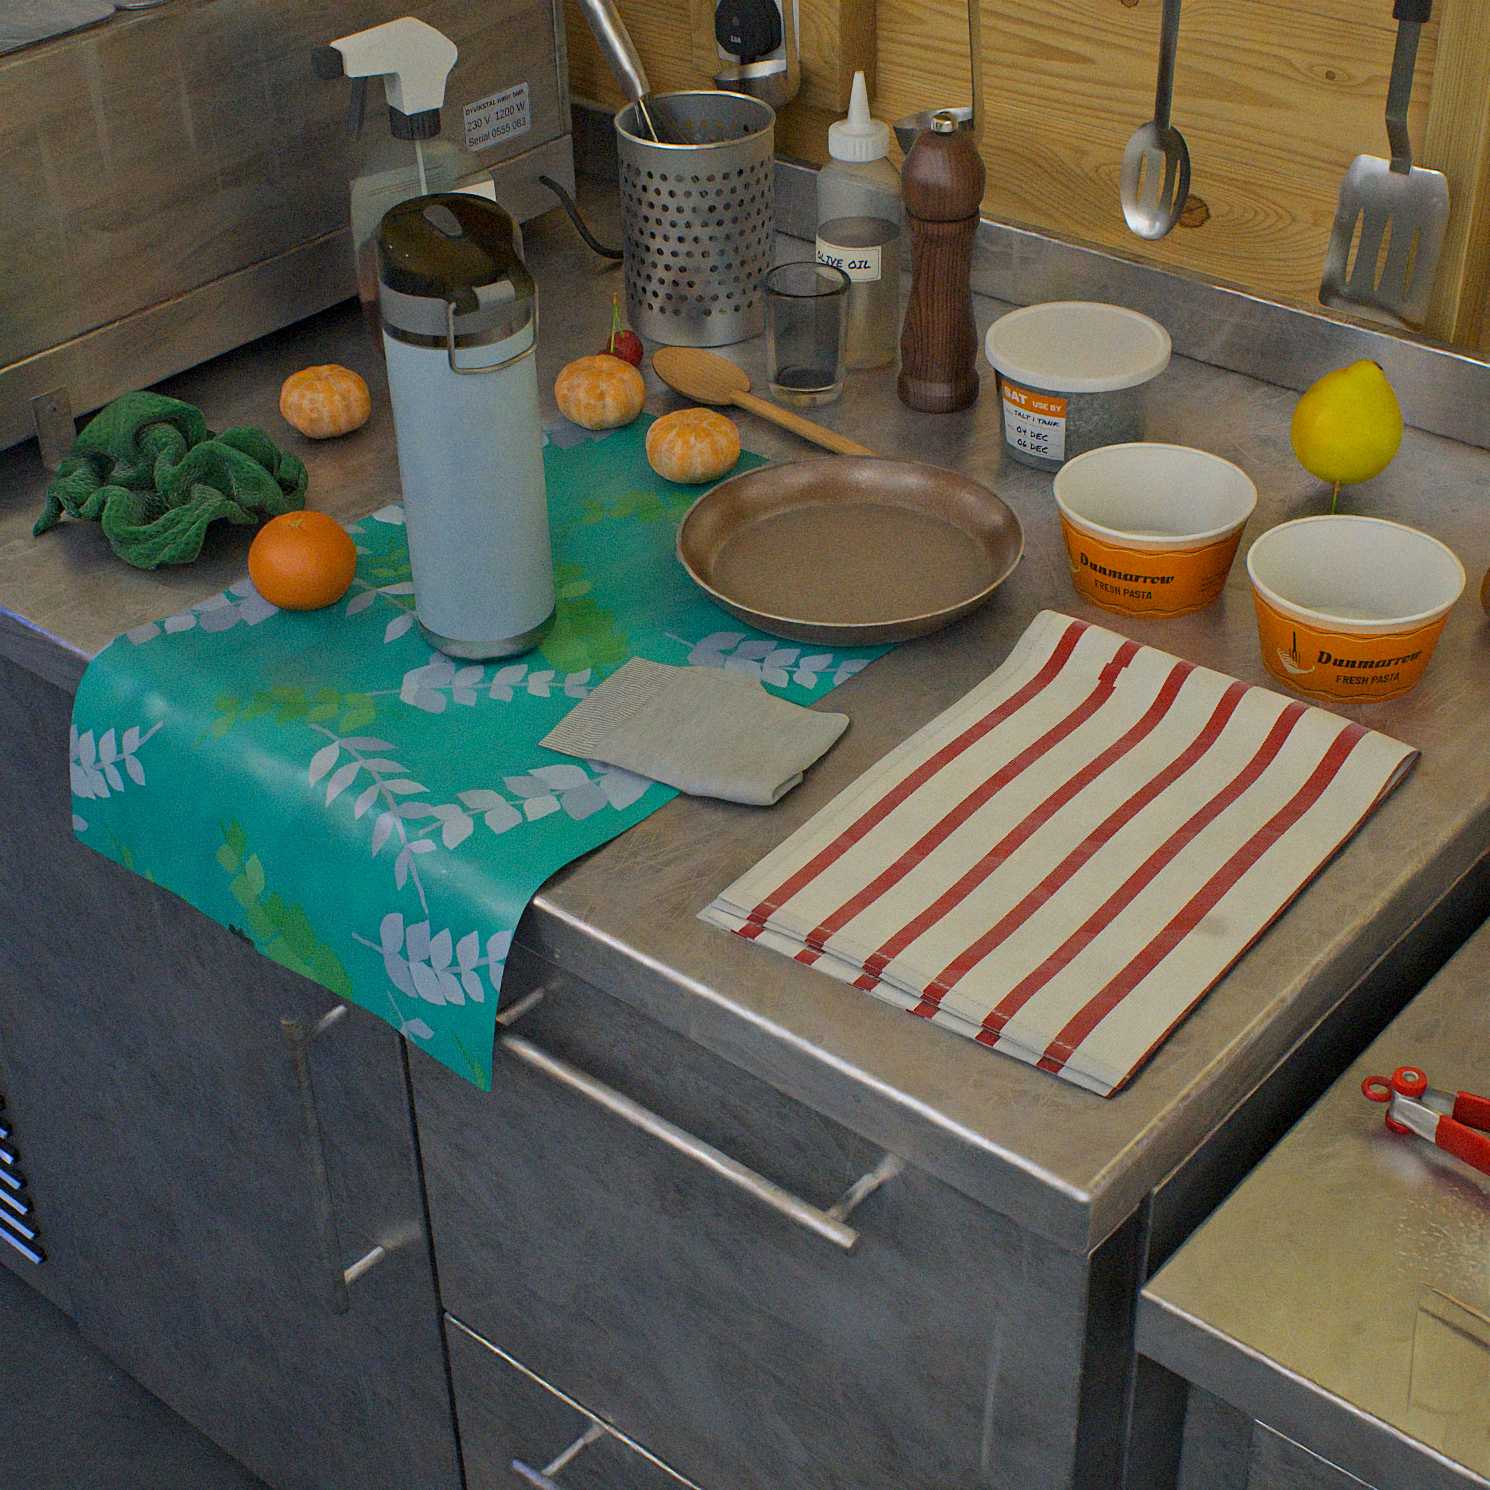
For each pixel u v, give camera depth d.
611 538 1.500
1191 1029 1.111
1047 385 1.510
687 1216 1.265
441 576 1.345
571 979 1.236
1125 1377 1.156
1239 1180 1.165
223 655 1.391
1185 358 1.693
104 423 1.544
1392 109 1.469
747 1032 1.133
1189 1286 1.049
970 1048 1.104
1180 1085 1.081
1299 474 1.549
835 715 1.320
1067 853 1.214
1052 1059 1.090
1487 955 1.228
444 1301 1.500
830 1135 1.147
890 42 1.821
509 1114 1.341
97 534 1.521
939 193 1.541
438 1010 1.248
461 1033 1.239
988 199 1.827
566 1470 1.495
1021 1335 1.119
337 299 1.745
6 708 1.530
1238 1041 1.105
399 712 1.339
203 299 1.650
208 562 1.488
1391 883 1.198
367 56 1.576
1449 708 1.324
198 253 1.633
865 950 1.151
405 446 1.311
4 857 1.637
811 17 1.802
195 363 1.665
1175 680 1.320
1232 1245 1.068
